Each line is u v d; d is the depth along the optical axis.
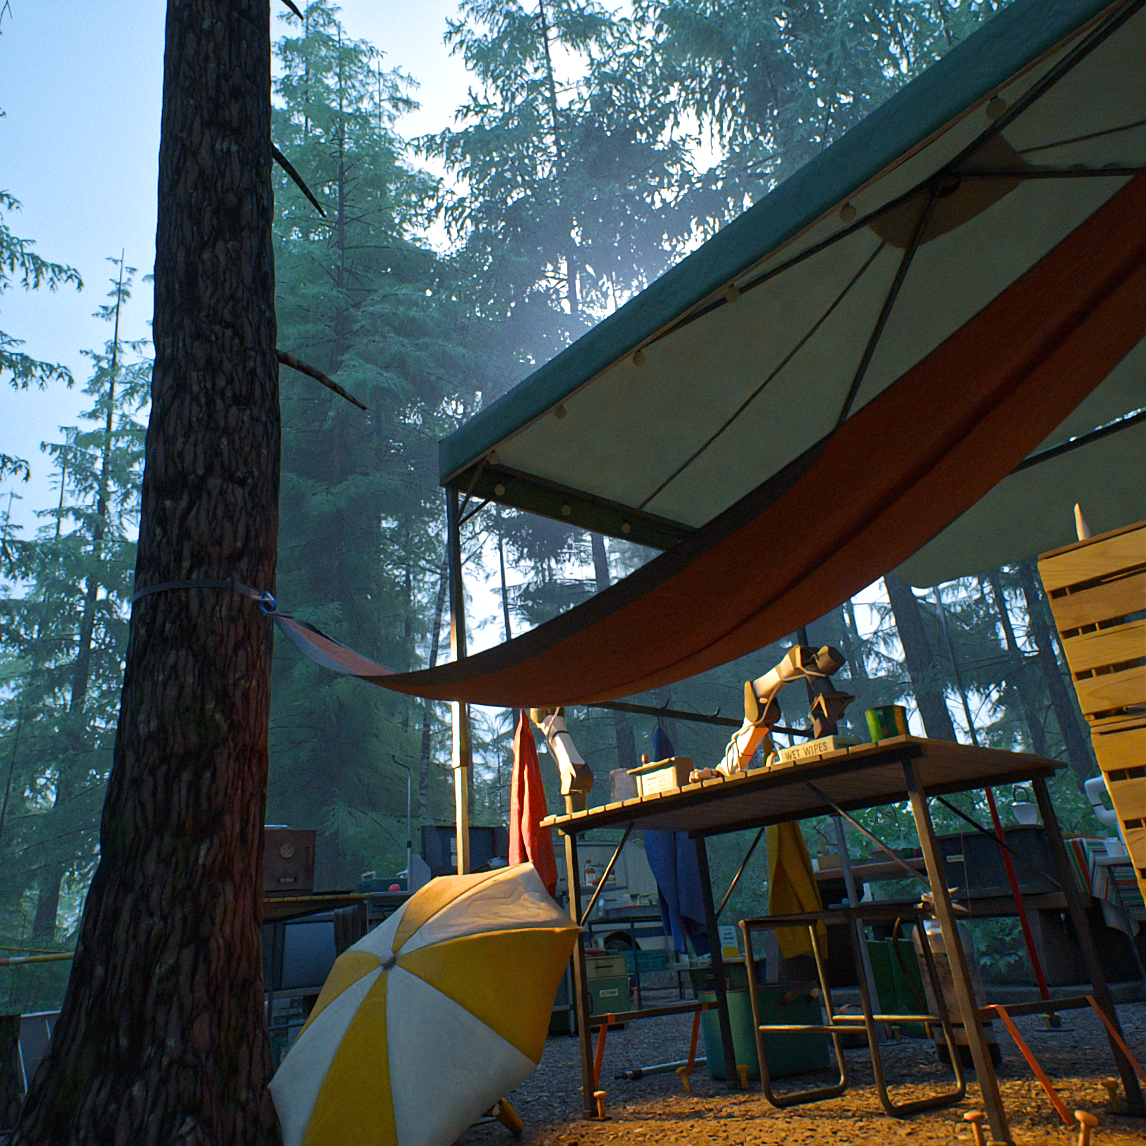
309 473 21.605
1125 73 2.785
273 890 4.181
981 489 1.480
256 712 3.148
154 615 3.147
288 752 17.887
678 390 3.689
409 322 22.463
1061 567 1.867
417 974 2.145
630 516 4.143
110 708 27.847
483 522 23.645
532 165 26.353
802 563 1.479
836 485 1.345
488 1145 2.383
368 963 2.251
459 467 3.411
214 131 3.888
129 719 3.043
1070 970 6.239
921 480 1.387
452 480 3.467
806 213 2.426
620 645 1.605
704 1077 3.282
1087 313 1.283
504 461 3.720
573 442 3.743
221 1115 2.651
